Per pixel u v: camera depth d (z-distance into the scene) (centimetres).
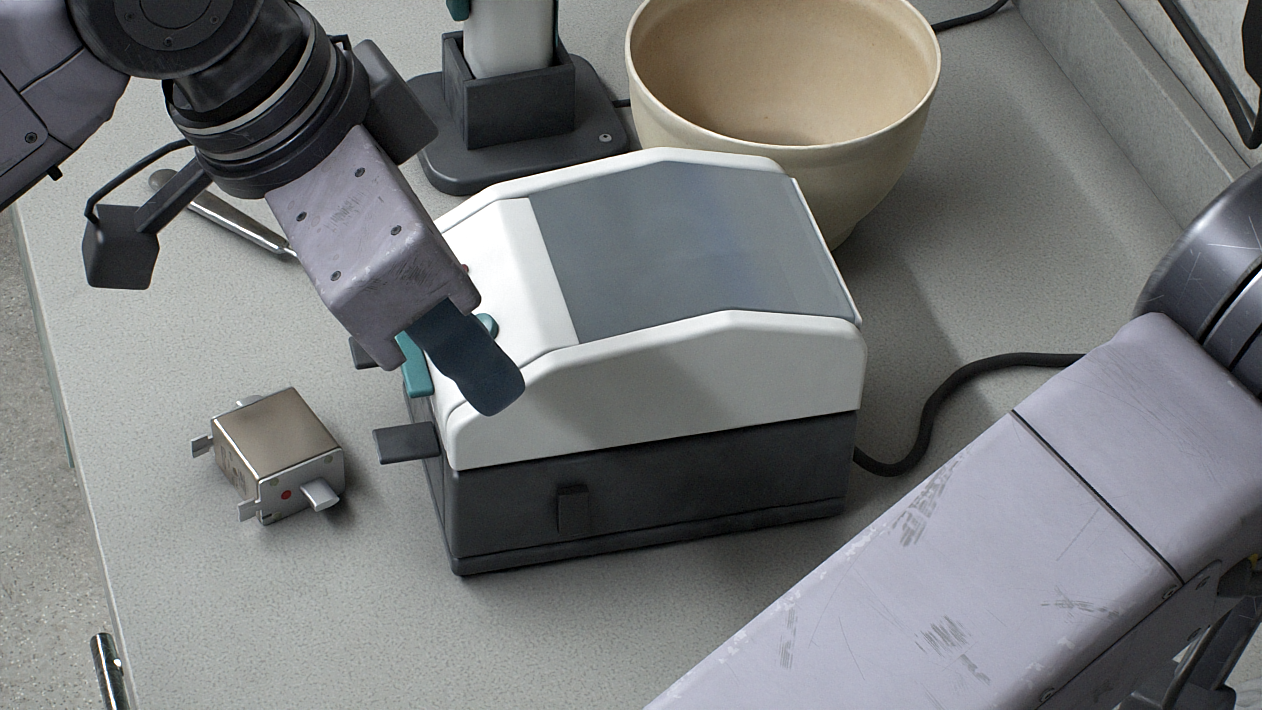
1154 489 54.1
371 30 146.4
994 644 53.1
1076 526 54.0
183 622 113.1
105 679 124.1
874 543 54.5
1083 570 53.5
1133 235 135.2
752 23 136.0
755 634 53.9
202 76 87.3
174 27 84.8
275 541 116.9
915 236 134.5
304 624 113.3
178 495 118.8
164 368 125.1
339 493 119.2
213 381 124.6
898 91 133.5
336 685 110.8
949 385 125.2
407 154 94.1
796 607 54.1
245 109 89.4
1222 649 65.6
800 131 137.7
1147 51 137.2
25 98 84.7
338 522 117.9
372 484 119.8
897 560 54.2
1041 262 133.3
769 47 136.8
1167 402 55.3
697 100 136.5
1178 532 53.6
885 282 131.7
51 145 86.1
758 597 115.4
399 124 93.2
